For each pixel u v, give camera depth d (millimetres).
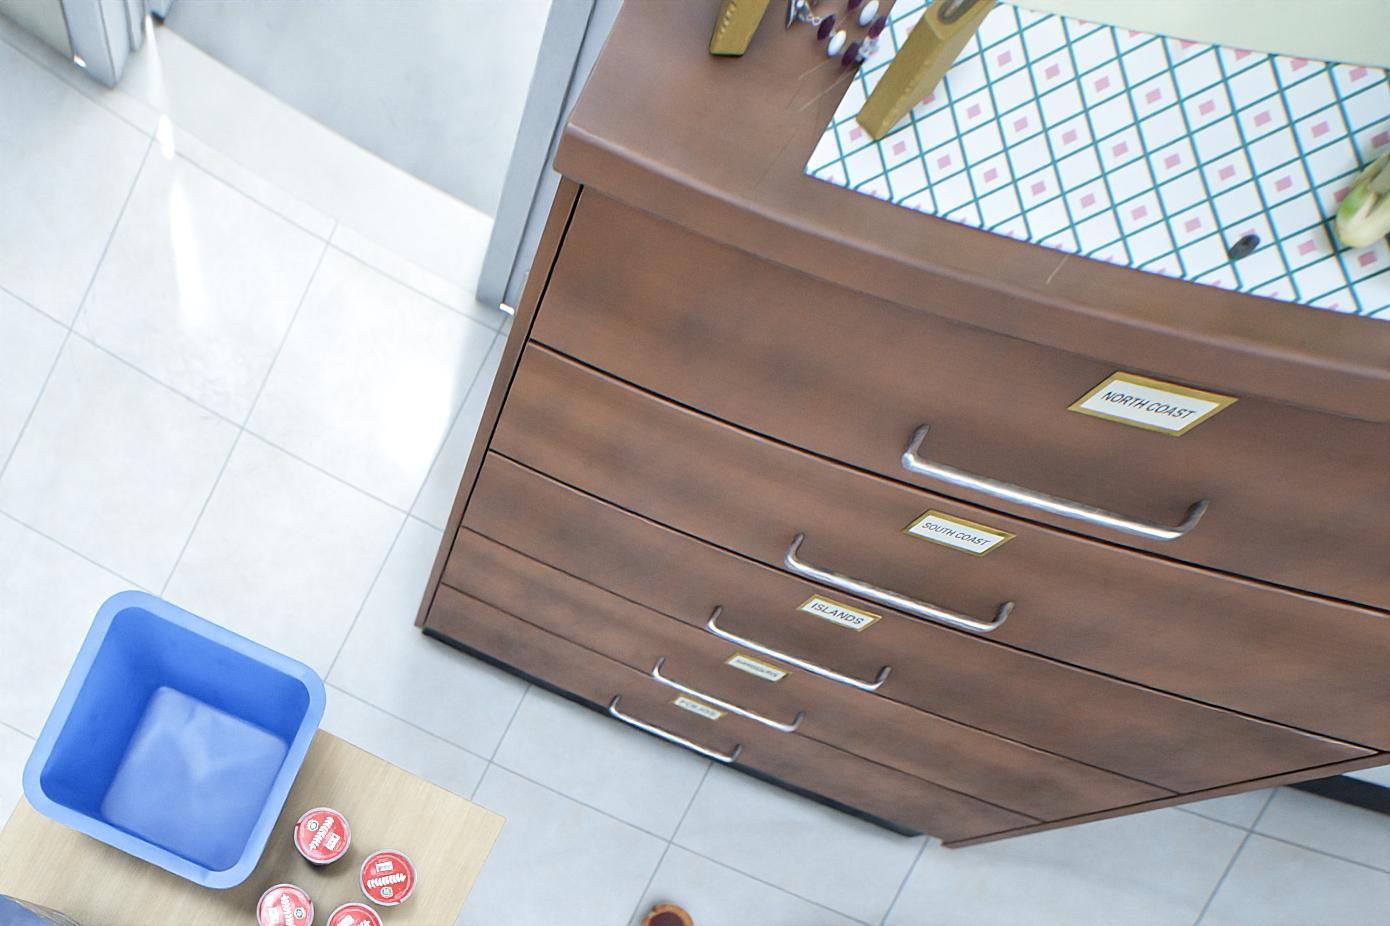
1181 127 712
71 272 1702
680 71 727
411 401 1675
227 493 1658
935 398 807
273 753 893
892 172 714
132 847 734
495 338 1687
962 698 1132
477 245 1705
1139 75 716
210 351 1688
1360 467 767
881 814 1464
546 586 1253
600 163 735
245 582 1638
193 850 881
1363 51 706
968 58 721
